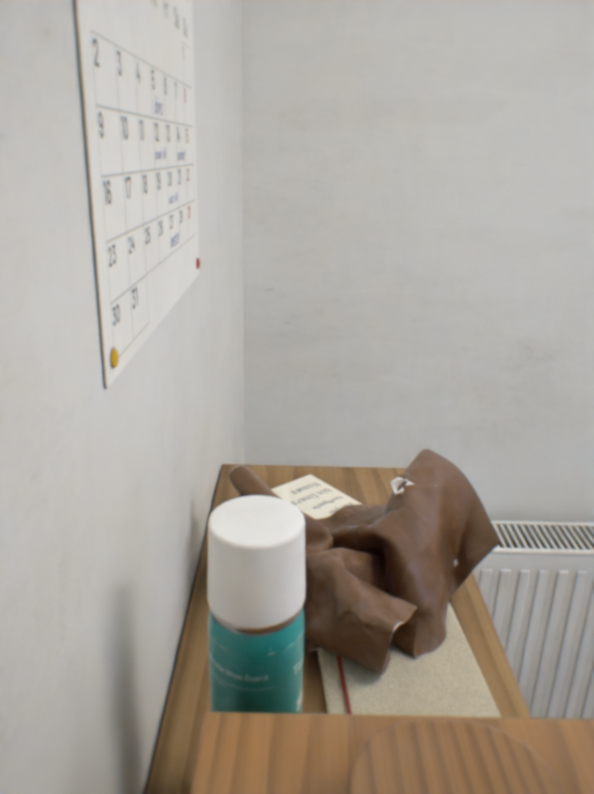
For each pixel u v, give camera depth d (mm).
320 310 1123
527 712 468
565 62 986
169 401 467
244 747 274
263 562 303
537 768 234
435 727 250
